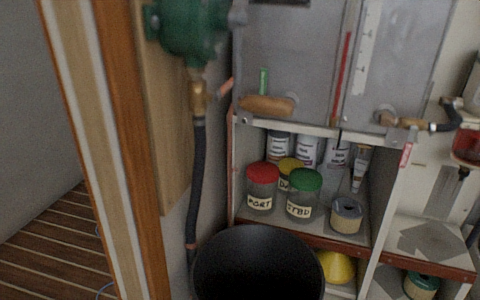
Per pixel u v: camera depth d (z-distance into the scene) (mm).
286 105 451
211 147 734
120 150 409
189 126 556
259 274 819
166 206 522
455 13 630
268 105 456
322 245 794
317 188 781
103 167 430
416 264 738
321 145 1063
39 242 1018
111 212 472
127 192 440
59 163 1176
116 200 456
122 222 476
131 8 368
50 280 900
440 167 787
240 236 763
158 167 477
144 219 473
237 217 844
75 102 389
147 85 413
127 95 385
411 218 863
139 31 379
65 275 916
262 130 1007
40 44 1021
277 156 1004
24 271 924
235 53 436
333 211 807
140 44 387
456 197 812
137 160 429
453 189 804
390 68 560
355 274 917
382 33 537
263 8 573
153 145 459
